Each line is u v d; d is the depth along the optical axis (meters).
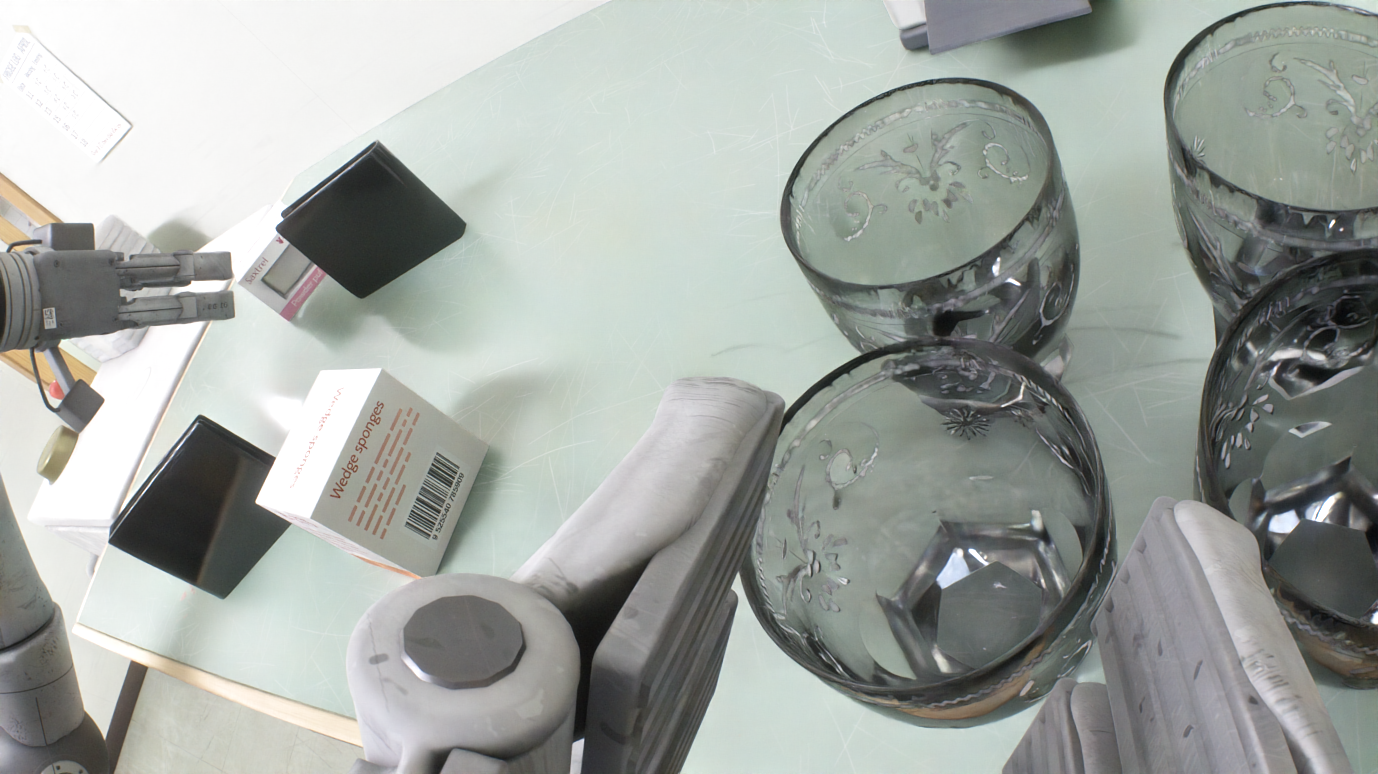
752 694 0.246
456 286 0.501
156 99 0.839
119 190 1.016
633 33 0.573
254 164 0.924
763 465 0.082
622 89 0.527
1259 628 0.057
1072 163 0.287
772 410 0.086
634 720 0.053
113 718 1.978
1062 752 0.083
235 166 0.933
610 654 0.051
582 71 0.583
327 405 0.352
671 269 0.388
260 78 0.792
